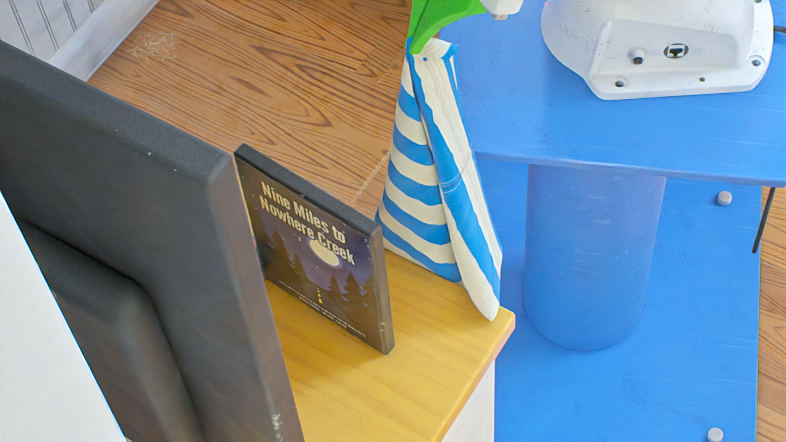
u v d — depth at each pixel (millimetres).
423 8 1002
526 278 1806
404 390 1197
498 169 2002
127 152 760
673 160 1335
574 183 1538
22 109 795
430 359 1212
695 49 1356
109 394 1019
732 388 1802
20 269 346
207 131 2082
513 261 1920
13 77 781
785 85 1375
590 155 1343
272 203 1127
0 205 327
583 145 1350
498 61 1410
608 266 1668
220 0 2218
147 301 901
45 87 776
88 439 416
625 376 1819
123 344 913
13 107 801
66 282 901
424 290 1248
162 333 937
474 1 954
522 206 1966
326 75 2126
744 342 1836
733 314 1858
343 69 2130
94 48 2127
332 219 1076
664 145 1345
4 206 330
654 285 1888
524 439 1780
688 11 1322
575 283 1705
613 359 1833
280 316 1242
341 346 1223
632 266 1691
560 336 1825
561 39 1391
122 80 2142
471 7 957
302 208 1096
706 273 1893
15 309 352
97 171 804
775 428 1783
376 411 1188
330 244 1113
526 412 1799
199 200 756
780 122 1352
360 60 2138
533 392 1814
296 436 1020
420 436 1174
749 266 1896
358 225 1062
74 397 397
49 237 923
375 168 2030
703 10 1326
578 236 1619
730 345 1834
